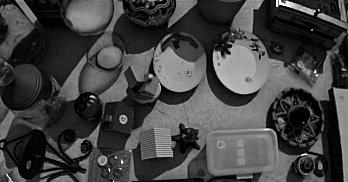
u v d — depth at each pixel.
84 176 0.644
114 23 0.697
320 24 0.580
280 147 0.633
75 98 0.672
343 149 0.575
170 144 0.603
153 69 0.673
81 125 0.661
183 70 0.662
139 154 0.646
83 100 0.606
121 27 0.694
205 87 0.661
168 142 0.600
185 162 0.639
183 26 0.687
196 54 0.660
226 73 0.656
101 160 0.641
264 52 0.642
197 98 0.658
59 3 0.588
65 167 0.645
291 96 0.643
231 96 0.655
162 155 0.583
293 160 0.627
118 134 0.654
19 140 0.664
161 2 0.598
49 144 0.655
